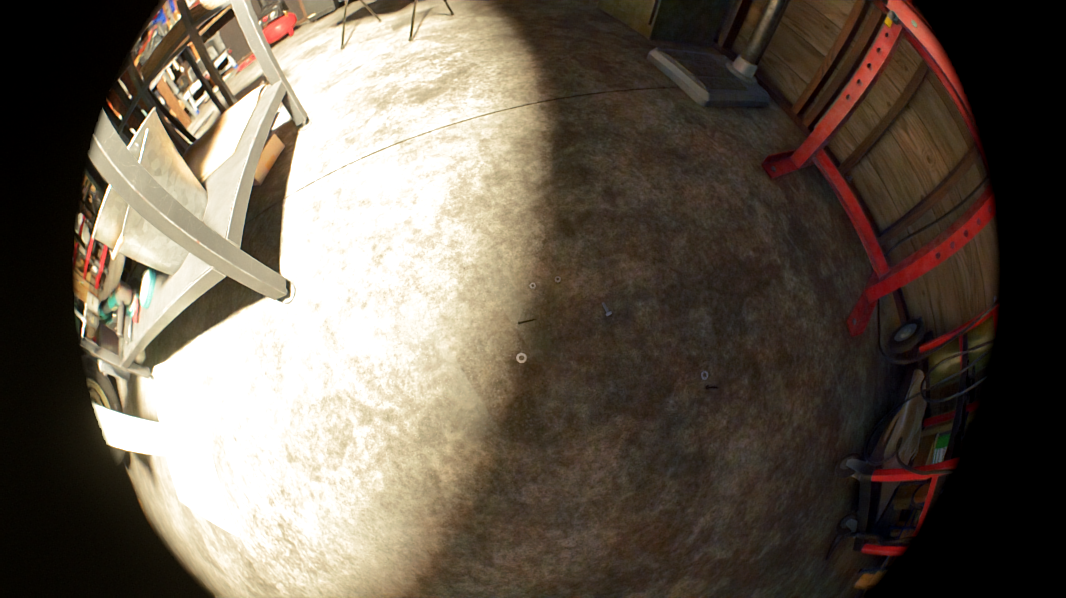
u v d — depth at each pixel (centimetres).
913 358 27.9
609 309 48.9
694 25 87.9
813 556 20.7
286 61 97.5
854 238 60.4
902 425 20.0
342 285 48.4
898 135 34.2
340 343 44.3
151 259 16.9
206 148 37.7
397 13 108.1
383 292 48.4
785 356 45.6
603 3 103.6
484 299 48.8
